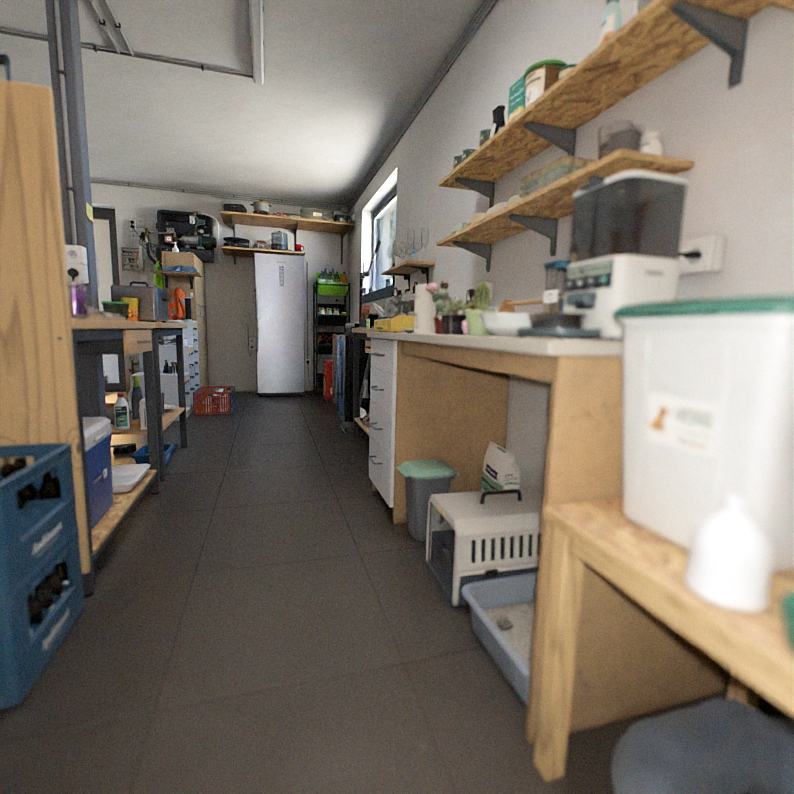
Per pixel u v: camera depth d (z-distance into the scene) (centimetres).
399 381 195.5
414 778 88.7
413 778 88.7
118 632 128.4
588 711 100.1
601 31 126.1
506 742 97.1
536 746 91.4
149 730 97.8
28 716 100.4
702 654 108.3
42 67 301.2
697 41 113.4
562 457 88.0
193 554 173.3
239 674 114.1
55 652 120.0
